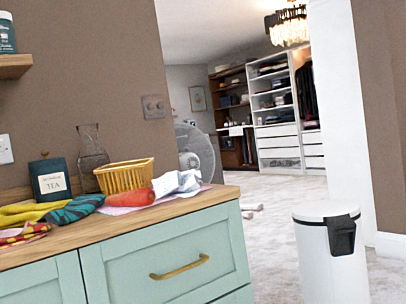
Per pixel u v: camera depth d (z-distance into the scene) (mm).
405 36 2434
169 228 819
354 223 1560
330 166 2897
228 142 7829
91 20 1254
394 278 2231
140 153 1345
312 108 5820
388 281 2207
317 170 5918
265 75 6472
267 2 4671
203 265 877
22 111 1129
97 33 1265
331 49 2724
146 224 782
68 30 1210
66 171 1072
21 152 1125
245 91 7720
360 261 1679
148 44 1372
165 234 813
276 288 2342
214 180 5671
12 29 1003
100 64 1268
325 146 2902
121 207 858
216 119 8049
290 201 4502
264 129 6710
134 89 1337
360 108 2620
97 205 880
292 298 2189
